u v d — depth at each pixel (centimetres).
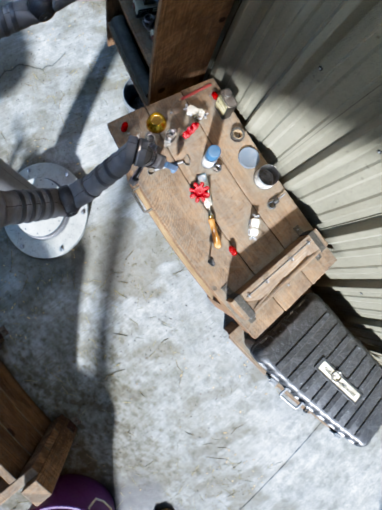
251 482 121.6
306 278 123.3
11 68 113.4
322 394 119.9
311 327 131.5
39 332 89.8
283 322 127.3
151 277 144.2
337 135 101.4
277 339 119.7
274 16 92.4
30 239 101.3
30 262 99.8
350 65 84.2
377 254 121.5
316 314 135.6
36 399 72.6
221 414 134.8
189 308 151.5
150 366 123.4
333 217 126.2
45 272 104.2
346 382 129.3
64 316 103.1
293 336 124.5
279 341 119.8
